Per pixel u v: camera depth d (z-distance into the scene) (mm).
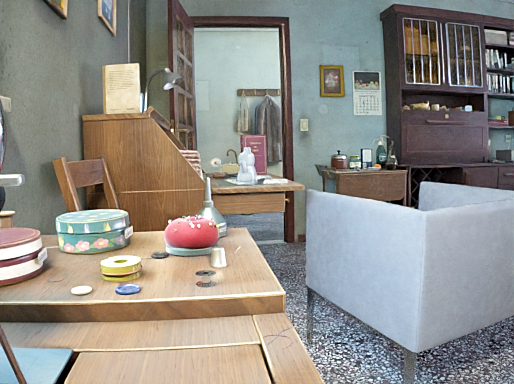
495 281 1158
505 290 1186
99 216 526
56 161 1024
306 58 3548
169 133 2337
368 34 3589
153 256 478
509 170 3409
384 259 1189
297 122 3597
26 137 929
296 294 2383
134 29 2711
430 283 1053
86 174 1265
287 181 1691
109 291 365
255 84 5321
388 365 1514
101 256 490
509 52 3687
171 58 2623
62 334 312
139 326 333
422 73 3377
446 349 1587
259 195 1519
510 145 3882
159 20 3370
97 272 424
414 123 3413
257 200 1520
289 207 3653
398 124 3450
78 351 287
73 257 485
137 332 321
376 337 1768
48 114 1084
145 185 1446
